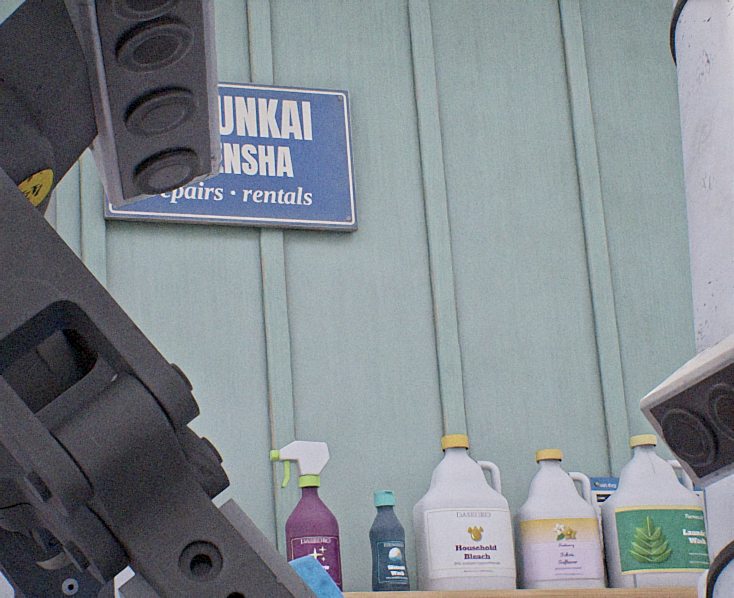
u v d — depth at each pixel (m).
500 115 3.523
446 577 3.034
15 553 0.353
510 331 3.388
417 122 3.460
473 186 3.457
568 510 3.154
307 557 0.313
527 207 3.479
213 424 3.157
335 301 3.298
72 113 0.364
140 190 0.403
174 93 0.374
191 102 0.379
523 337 3.393
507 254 3.435
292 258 3.298
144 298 3.188
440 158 3.440
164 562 0.284
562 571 3.118
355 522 3.183
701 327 0.663
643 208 3.558
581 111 3.568
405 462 3.245
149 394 0.276
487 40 3.565
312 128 3.357
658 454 3.405
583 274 3.472
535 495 3.175
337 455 3.210
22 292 0.280
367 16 3.499
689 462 0.444
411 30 3.508
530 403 3.356
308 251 3.312
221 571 0.284
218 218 3.245
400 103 3.463
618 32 3.666
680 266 3.544
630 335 3.464
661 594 3.052
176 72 0.369
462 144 3.477
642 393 3.434
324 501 3.177
